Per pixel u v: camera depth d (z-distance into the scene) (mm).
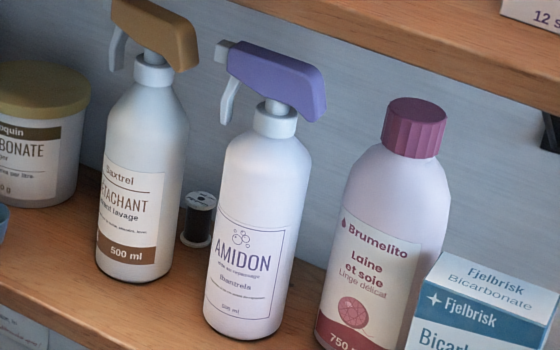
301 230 1058
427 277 812
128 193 938
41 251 1010
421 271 866
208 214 1043
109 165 940
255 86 854
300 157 874
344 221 884
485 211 955
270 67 843
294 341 952
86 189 1117
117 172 934
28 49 1144
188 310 967
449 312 810
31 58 1146
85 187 1121
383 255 866
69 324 935
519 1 721
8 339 1330
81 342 936
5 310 1311
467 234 971
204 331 944
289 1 719
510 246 955
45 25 1121
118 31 920
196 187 1102
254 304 917
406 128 823
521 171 925
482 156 937
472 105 924
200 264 1032
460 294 801
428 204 839
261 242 887
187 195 1046
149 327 937
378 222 859
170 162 933
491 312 795
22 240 1021
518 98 666
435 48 681
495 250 964
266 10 729
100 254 986
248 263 897
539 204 928
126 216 949
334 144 1005
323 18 711
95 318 936
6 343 1334
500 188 940
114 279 990
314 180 1030
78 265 1000
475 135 933
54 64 1096
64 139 1046
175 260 1031
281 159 863
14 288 956
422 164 840
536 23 720
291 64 845
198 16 1026
